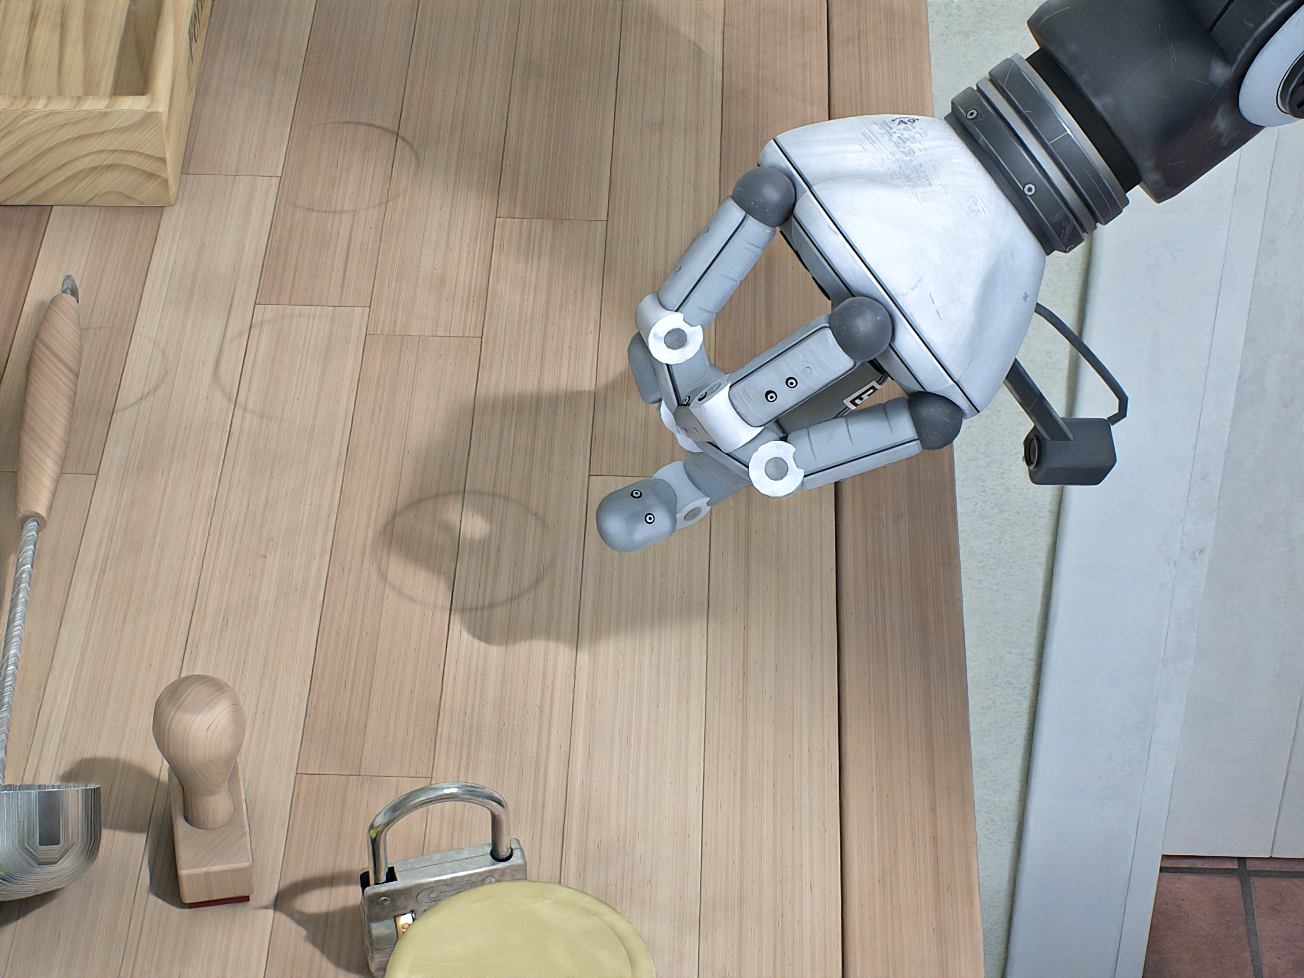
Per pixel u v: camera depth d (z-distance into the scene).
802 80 1.422
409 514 1.203
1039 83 0.991
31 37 1.428
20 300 1.299
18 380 1.261
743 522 1.201
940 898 1.062
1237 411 2.027
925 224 0.976
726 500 1.211
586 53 1.437
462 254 1.324
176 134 1.350
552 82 1.419
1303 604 2.131
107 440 1.234
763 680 1.138
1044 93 0.989
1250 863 2.296
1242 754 2.222
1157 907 2.263
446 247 1.328
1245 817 2.262
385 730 1.118
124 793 1.095
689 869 1.071
